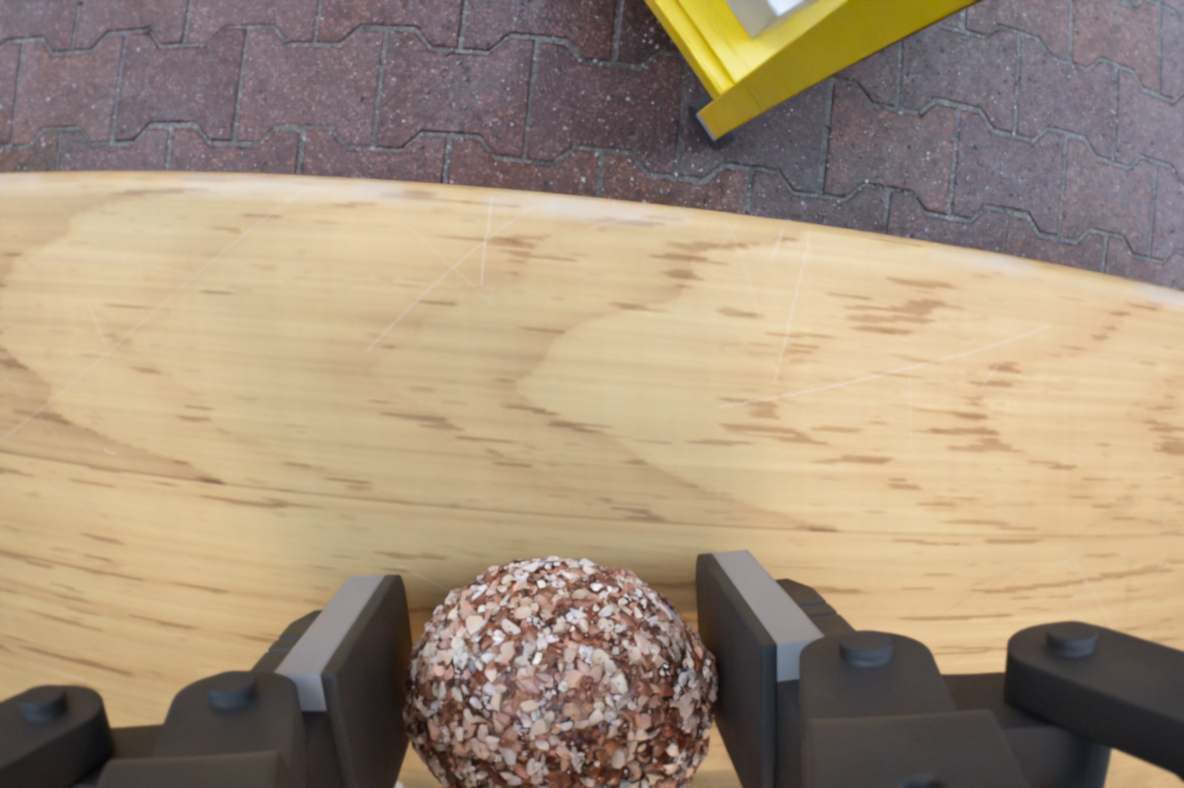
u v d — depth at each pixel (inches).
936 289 4.36
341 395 4.18
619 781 3.26
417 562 4.38
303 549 4.31
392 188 4.05
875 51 18.34
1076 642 2.36
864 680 2.45
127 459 4.12
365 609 3.55
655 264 4.20
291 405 4.16
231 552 4.28
